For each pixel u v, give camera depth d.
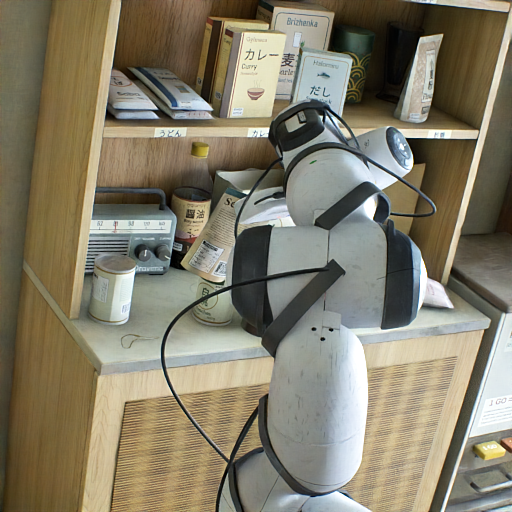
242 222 1.697
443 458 2.469
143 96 1.921
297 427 1.154
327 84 2.099
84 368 1.930
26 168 2.109
